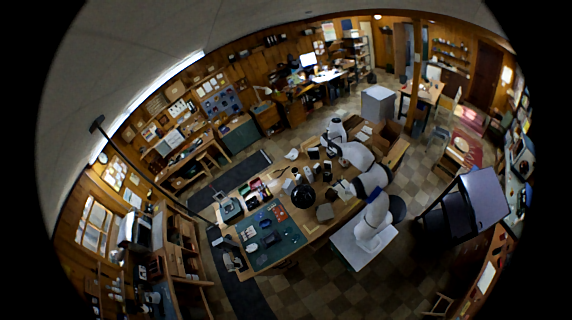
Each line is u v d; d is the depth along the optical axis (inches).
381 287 40.49
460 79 71.47
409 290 32.42
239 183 113.22
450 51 70.14
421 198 60.44
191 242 79.49
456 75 74.07
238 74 114.97
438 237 37.84
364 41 155.69
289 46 120.90
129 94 26.60
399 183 72.66
